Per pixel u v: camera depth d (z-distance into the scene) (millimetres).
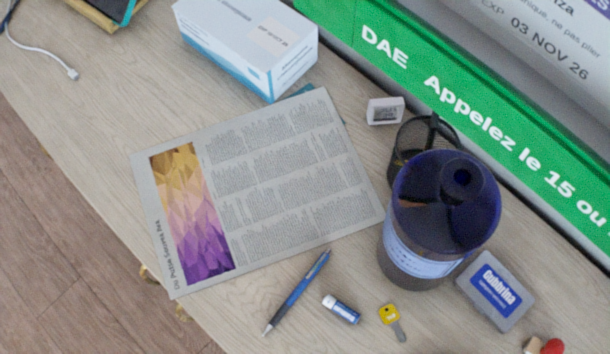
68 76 839
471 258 707
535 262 702
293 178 758
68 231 1618
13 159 1725
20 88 834
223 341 671
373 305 686
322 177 758
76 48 862
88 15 876
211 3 785
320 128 787
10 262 1578
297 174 761
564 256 703
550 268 698
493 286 677
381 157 769
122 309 1520
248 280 703
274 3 782
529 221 726
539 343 640
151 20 880
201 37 799
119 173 767
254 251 718
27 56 861
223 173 763
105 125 800
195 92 819
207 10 780
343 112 800
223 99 813
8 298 1530
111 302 1528
